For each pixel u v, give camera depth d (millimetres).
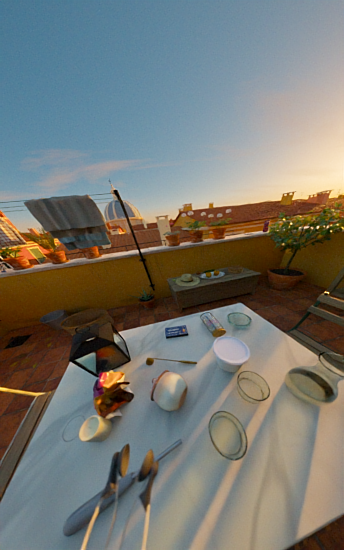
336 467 282
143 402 428
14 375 1224
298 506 250
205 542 231
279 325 1397
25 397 1037
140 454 330
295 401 387
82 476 310
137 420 389
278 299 1814
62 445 360
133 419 392
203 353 562
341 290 1545
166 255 1811
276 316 1523
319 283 1984
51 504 281
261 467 293
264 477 281
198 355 556
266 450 313
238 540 229
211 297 1806
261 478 281
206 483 283
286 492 263
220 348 450
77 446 355
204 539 233
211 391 434
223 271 1970
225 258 2081
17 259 1476
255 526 238
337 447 305
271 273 1929
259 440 328
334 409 362
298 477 277
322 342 1168
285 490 265
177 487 282
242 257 2152
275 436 331
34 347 1522
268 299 1841
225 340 478
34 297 1708
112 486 209
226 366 446
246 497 264
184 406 406
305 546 470
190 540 234
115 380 461
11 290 1591
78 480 305
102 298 1964
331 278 1832
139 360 567
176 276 2055
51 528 258
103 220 1034
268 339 587
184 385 402
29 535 254
